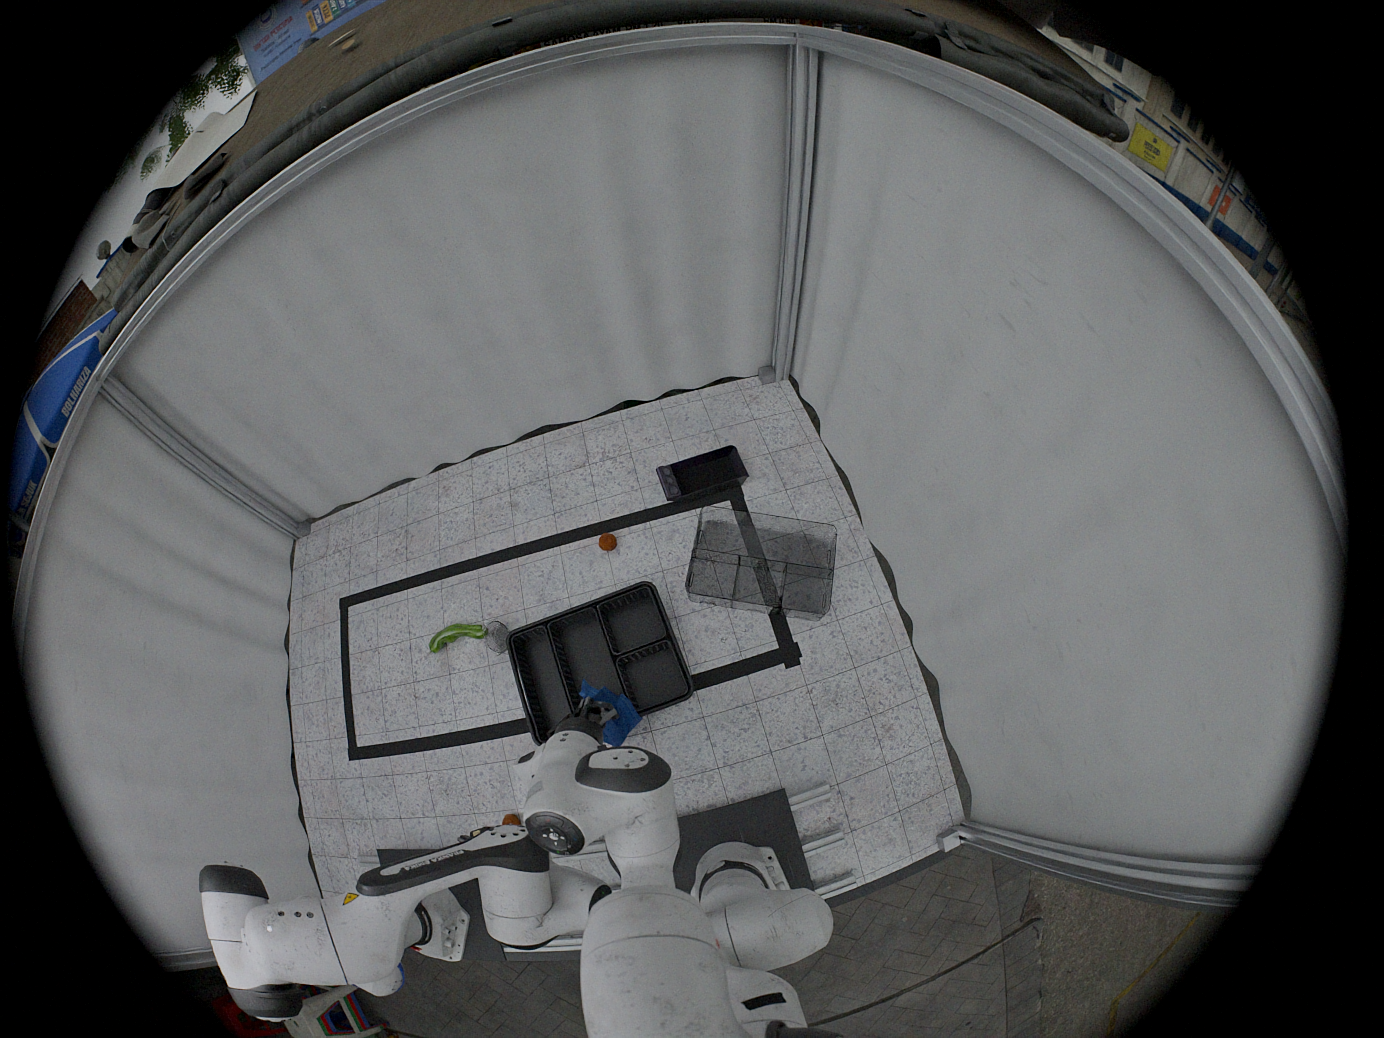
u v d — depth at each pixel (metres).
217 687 0.734
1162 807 0.259
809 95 0.517
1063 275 0.306
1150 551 0.294
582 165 0.629
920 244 0.521
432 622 1.055
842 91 0.467
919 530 0.829
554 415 1.224
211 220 0.385
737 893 0.528
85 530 0.372
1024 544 0.529
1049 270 0.320
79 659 0.300
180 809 0.457
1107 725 0.373
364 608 1.088
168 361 0.533
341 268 0.626
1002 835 0.584
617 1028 0.168
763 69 0.494
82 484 0.365
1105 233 0.228
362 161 0.461
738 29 0.392
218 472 0.848
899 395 0.752
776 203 0.776
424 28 0.369
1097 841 0.365
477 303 0.840
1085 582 0.404
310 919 0.248
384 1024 1.061
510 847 0.450
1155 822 0.264
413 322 0.807
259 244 0.481
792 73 0.488
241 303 0.556
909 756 0.833
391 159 0.488
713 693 0.936
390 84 0.377
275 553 1.118
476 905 0.736
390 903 0.320
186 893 0.334
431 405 1.036
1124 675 0.351
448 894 0.737
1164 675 0.284
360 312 0.729
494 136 0.522
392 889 0.332
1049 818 0.497
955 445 0.622
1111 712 0.368
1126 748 0.336
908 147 0.425
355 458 1.094
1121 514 0.333
